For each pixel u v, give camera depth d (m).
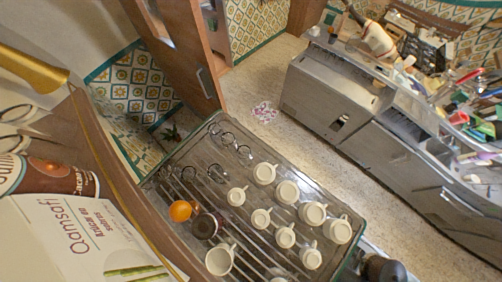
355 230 0.437
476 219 1.031
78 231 0.118
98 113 0.848
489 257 1.252
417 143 1.103
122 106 1.499
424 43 1.852
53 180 0.145
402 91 1.103
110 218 0.178
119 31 1.039
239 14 1.956
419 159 1.125
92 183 0.209
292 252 0.422
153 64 1.509
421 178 1.227
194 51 0.746
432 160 1.046
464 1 2.117
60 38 0.764
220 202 0.482
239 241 0.435
